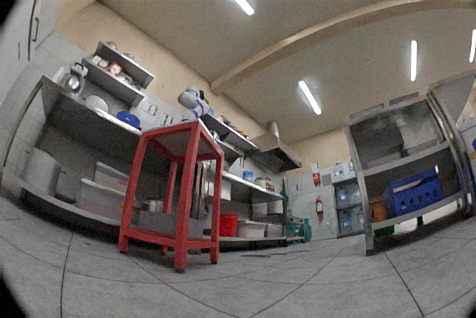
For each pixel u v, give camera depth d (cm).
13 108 41.3
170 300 25.9
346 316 16.5
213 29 220.6
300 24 208.5
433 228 59.7
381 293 19.8
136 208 135.2
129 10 162.7
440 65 181.4
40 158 47.7
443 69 185.0
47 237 26.6
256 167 367.3
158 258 75.6
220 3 182.2
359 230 275.6
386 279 26.0
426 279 14.2
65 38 91.4
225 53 262.2
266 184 263.6
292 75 301.2
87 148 121.1
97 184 79.7
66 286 11.0
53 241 27.4
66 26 87.4
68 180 97.2
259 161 376.2
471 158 35.8
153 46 217.7
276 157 402.8
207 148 111.9
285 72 296.0
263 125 444.4
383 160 82.2
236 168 311.0
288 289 38.8
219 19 205.8
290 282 46.1
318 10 182.4
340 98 343.3
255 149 339.9
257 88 334.3
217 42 242.3
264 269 72.5
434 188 53.8
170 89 232.6
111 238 102.9
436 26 112.6
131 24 183.2
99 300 14.0
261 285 44.9
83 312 7.9
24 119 56.9
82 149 116.2
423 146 66.0
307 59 266.2
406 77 250.9
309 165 455.6
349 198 354.5
